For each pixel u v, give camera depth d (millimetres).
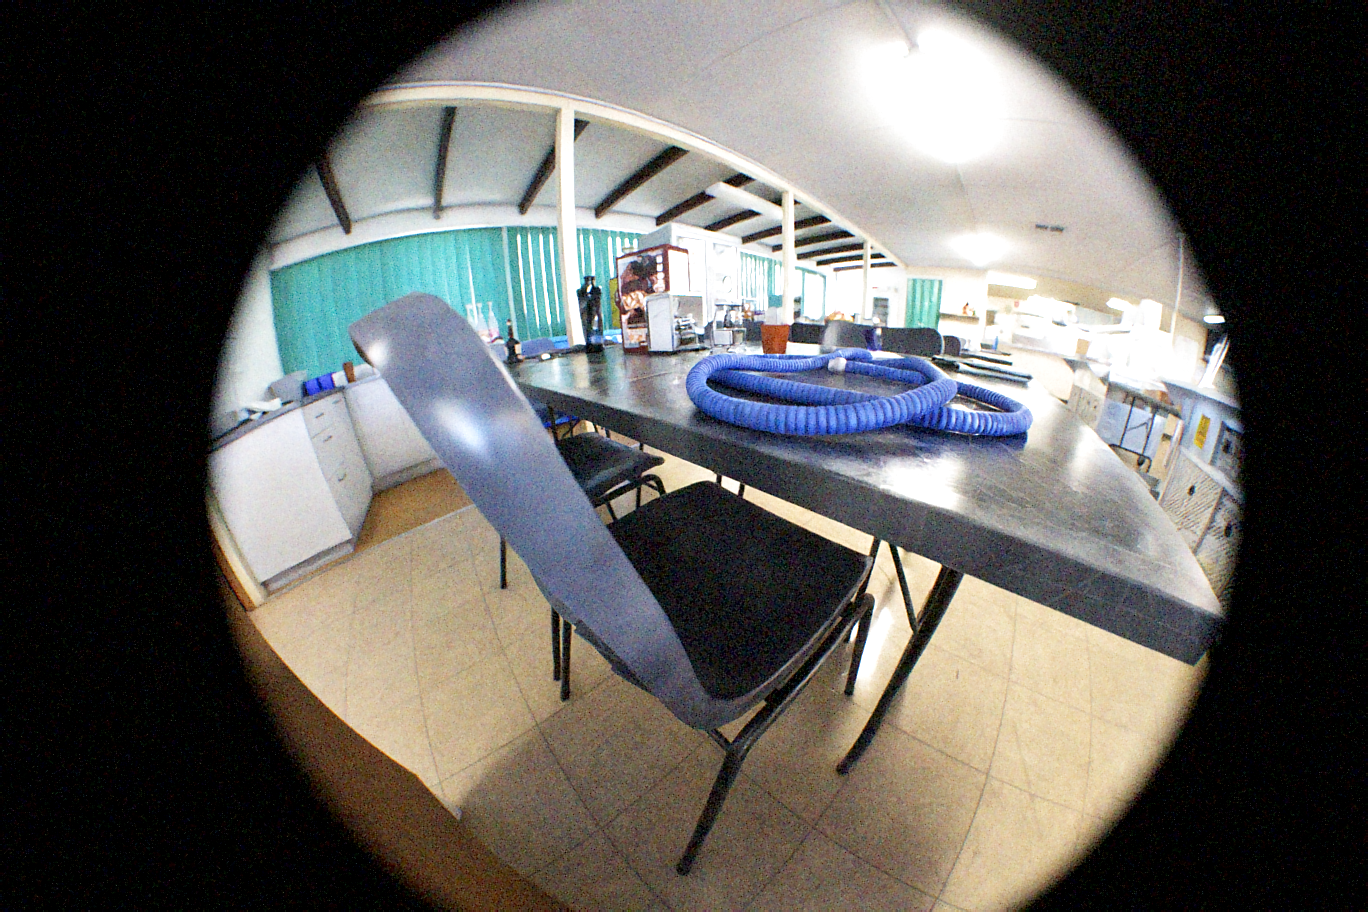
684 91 1188
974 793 407
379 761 241
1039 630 736
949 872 279
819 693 702
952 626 828
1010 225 2410
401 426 1727
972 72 645
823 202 2983
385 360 57
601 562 112
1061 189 1300
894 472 138
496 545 1243
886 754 540
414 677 635
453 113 786
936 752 516
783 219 2750
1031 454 157
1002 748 473
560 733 595
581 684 722
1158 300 2155
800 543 538
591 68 870
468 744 517
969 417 179
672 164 2166
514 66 685
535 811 422
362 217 1262
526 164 1669
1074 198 1314
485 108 930
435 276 1942
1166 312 2343
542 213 2455
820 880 329
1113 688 466
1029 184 1469
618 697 699
